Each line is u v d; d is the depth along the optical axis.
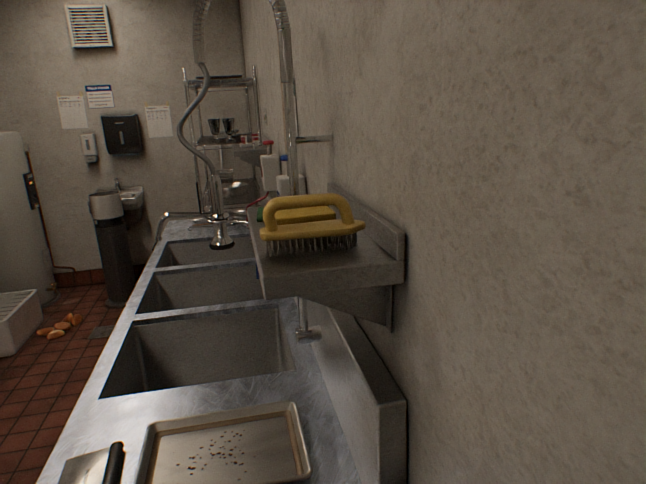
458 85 0.457
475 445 0.502
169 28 4.088
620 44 0.268
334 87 0.964
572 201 0.320
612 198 0.286
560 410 0.356
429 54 0.513
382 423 0.703
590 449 0.328
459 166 0.472
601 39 0.281
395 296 0.715
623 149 0.274
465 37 0.435
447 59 0.474
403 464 0.732
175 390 1.179
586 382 0.325
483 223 0.438
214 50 4.204
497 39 0.386
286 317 1.553
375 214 0.743
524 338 0.392
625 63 0.266
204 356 1.679
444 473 0.596
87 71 4.060
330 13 0.932
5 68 3.939
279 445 0.963
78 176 4.282
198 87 3.829
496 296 0.429
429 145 0.538
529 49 0.347
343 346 0.889
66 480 0.901
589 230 0.307
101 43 3.948
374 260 0.651
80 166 4.261
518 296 0.394
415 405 0.677
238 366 1.716
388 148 0.677
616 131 0.277
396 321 0.723
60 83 4.047
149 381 1.666
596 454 0.322
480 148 0.429
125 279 3.980
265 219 0.685
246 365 1.721
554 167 0.334
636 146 0.265
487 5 0.395
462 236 0.482
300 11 1.254
